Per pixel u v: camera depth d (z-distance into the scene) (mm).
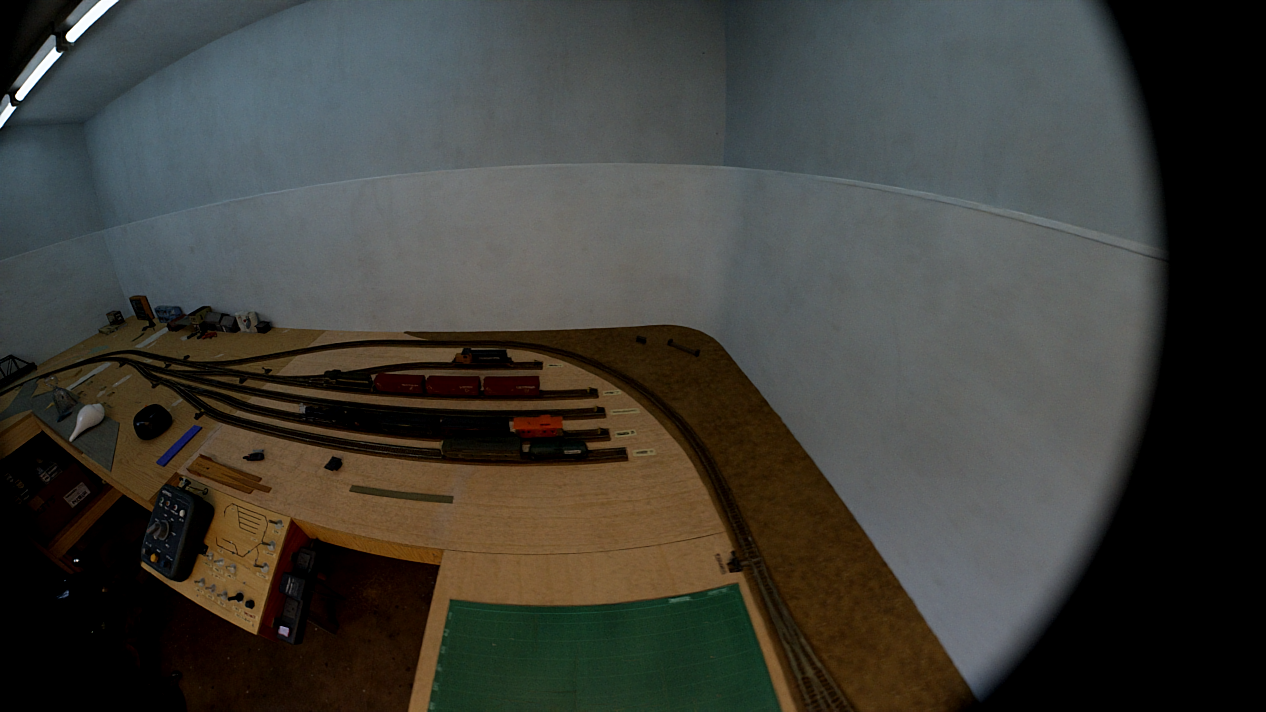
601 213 976
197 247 944
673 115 899
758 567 338
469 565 382
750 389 756
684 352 949
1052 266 134
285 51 755
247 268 990
